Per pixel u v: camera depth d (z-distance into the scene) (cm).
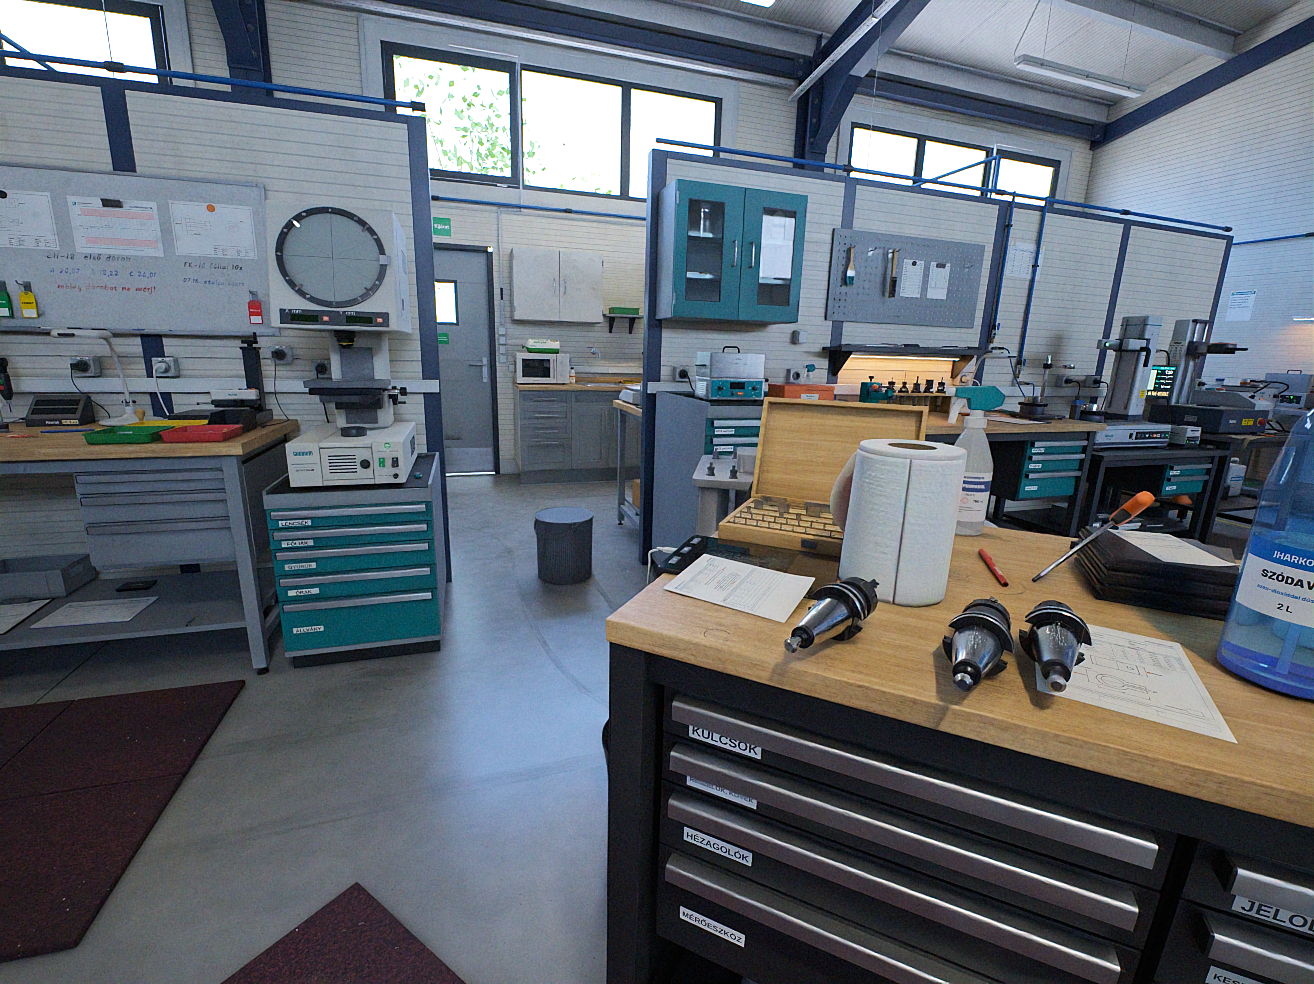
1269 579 55.3
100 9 398.2
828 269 325.8
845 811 60.9
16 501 236.5
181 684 204.2
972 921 56.9
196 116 226.0
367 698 200.0
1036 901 55.9
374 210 199.1
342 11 441.3
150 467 187.5
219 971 110.8
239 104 229.3
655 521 314.3
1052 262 373.6
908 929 62.5
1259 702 54.3
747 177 299.4
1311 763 45.8
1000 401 99.9
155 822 144.3
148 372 240.5
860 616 62.1
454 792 158.9
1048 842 54.4
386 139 247.5
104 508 187.0
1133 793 49.4
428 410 278.2
